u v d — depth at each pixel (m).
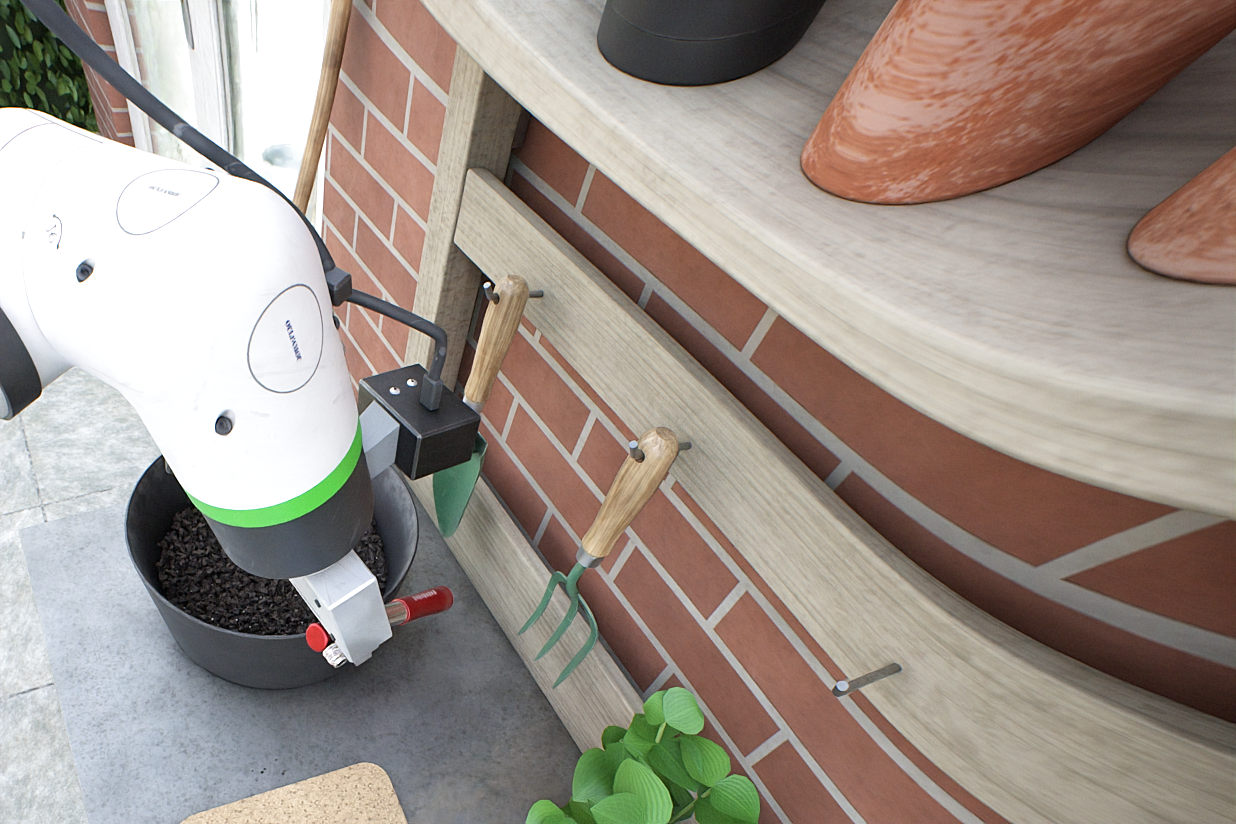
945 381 0.255
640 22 0.360
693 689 0.648
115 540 0.840
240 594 0.734
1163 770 0.344
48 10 0.270
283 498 0.341
